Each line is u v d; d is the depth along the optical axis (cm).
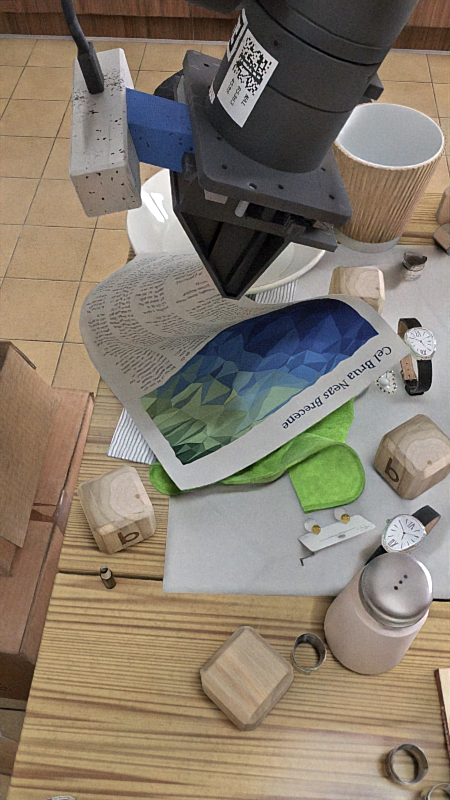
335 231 65.1
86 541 47.7
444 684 41.2
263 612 44.8
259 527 48.3
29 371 77.6
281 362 51.0
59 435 91.0
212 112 28.5
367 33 24.0
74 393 94.9
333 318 49.7
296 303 45.6
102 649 43.4
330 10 23.3
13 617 77.0
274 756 39.9
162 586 45.8
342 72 25.2
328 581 46.0
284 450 49.4
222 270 37.4
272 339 51.5
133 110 28.4
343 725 40.8
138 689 42.0
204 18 221.9
